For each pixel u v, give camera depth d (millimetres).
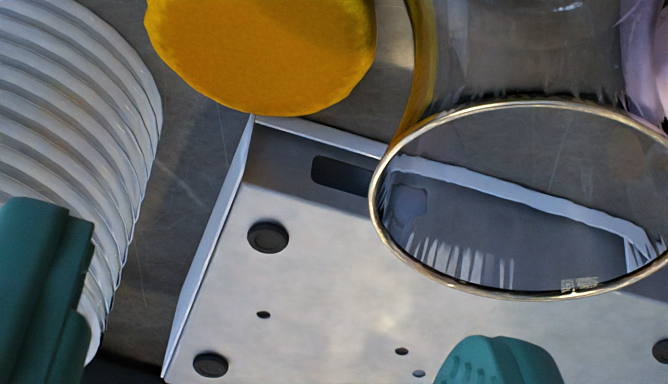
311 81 273
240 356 351
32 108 259
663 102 253
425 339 335
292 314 331
